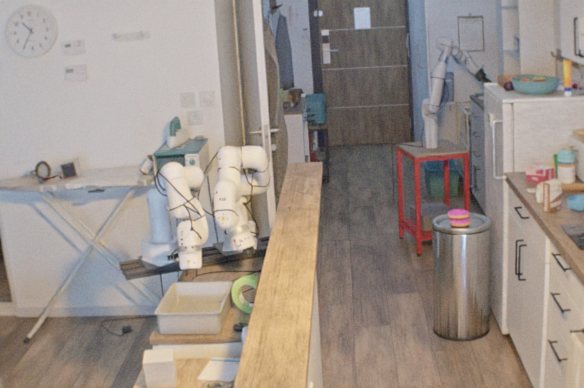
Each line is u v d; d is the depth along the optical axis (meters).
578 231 3.044
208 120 4.628
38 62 4.580
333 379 4.012
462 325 4.289
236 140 5.166
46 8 4.484
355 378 4.006
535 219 3.346
